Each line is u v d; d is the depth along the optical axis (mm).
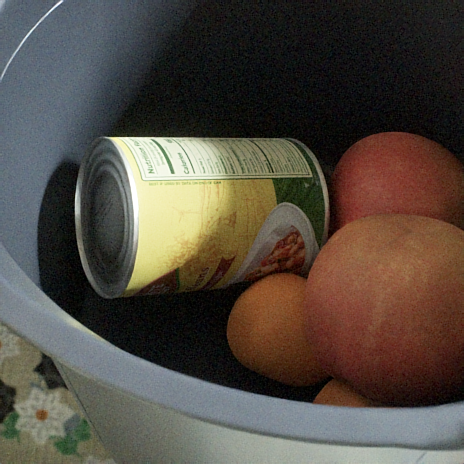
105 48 413
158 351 453
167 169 390
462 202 425
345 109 494
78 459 420
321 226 425
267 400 196
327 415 194
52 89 390
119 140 398
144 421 288
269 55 469
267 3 442
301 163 428
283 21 452
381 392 344
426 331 329
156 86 456
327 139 515
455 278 334
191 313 467
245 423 193
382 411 196
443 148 442
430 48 441
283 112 502
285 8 446
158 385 197
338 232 367
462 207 425
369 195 420
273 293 405
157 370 200
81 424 431
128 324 462
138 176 382
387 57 458
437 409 196
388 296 331
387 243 345
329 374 370
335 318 347
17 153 368
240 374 447
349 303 342
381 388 342
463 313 333
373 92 479
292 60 473
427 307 329
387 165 420
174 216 386
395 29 443
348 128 504
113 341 455
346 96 487
